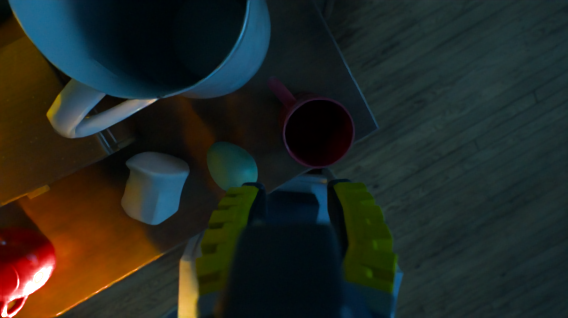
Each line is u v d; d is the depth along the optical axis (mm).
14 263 359
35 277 375
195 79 360
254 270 53
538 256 1484
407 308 1495
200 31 361
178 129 393
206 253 114
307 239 60
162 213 355
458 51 1181
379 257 99
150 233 428
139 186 338
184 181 372
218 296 86
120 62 215
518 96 1253
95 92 170
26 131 291
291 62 384
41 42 143
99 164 396
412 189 1322
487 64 1205
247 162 364
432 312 1516
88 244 424
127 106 258
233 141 404
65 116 167
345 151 319
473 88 1226
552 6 1167
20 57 274
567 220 1443
